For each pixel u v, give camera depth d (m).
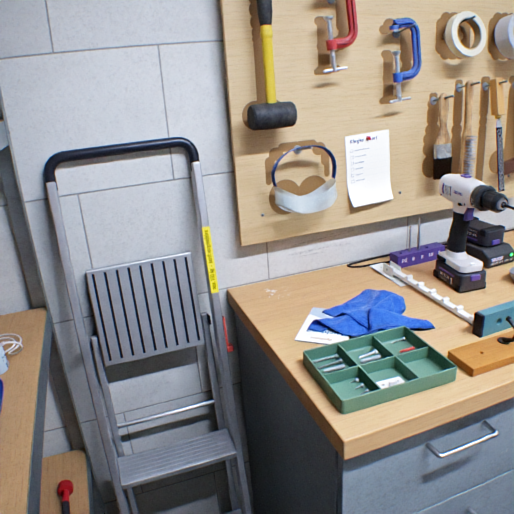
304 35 1.073
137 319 1.140
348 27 1.064
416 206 1.332
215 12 1.030
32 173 1.006
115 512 1.362
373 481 0.795
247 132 1.101
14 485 0.575
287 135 1.137
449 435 0.827
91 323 1.158
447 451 0.787
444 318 1.025
